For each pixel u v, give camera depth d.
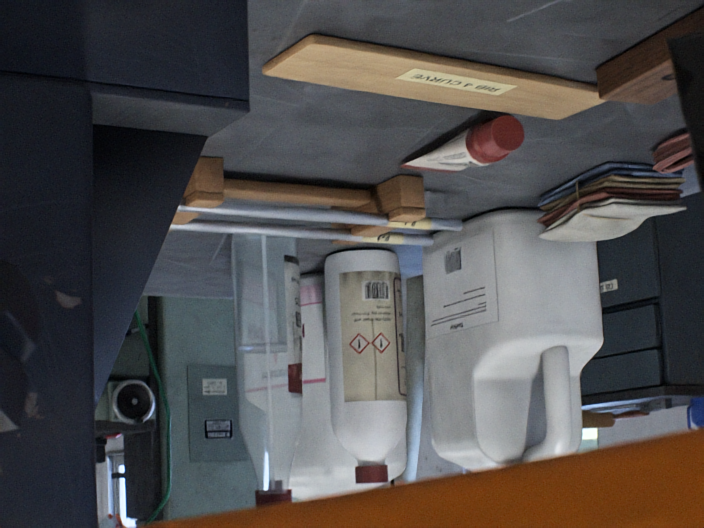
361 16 0.636
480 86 0.737
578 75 0.744
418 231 1.194
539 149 0.912
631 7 0.635
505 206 1.100
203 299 4.723
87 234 0.437
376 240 1.047
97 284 0.489
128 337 4.593
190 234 1.160
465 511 0.074
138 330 4.618
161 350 4.629
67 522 0.415
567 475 0.074
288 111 0.794
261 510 0.081
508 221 1.096
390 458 1.380
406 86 0.732
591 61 0.719
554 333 1.089
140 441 4.683
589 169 0.978
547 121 0.840
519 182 1.013
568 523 0.071
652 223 3.670
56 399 0.420
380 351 1.242
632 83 0.696
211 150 0.876
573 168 0.973
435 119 0.826
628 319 3.733
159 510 4.464
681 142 0.872
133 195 0.503
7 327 0.133
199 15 0.491
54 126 0.436
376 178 0.980
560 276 1.102
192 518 0.083
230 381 4.720
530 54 0.704
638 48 0.687
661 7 0.635
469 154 0.827
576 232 1.030
